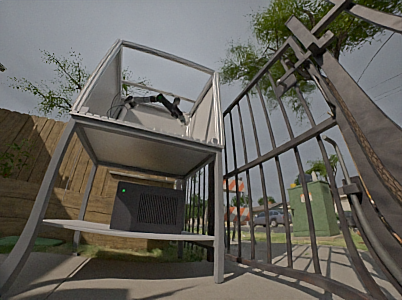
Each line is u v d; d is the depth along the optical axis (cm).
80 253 83.7
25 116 176.9
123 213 73.4
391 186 134.1
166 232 77.3
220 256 63.7
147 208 78.9
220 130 94.9
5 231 90.7
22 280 42.9
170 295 45.8
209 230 105.9
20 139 165.0
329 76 45.9
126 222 72.2
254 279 61.2
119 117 106.7
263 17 252.0
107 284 47.6
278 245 162.7
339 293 33.2
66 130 60.8
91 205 123.1
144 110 158.6
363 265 32.5
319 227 180.7
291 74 68.1
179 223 81.8
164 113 166.6
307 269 66.4
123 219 72.3
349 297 31.9
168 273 70.5
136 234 60.7
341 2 46.6
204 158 102.7
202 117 137.3
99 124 68.0
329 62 46.1
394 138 29.6
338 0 50.1
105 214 124.8
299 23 60.6
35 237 43.3
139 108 157.3
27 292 37.6
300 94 62.6
